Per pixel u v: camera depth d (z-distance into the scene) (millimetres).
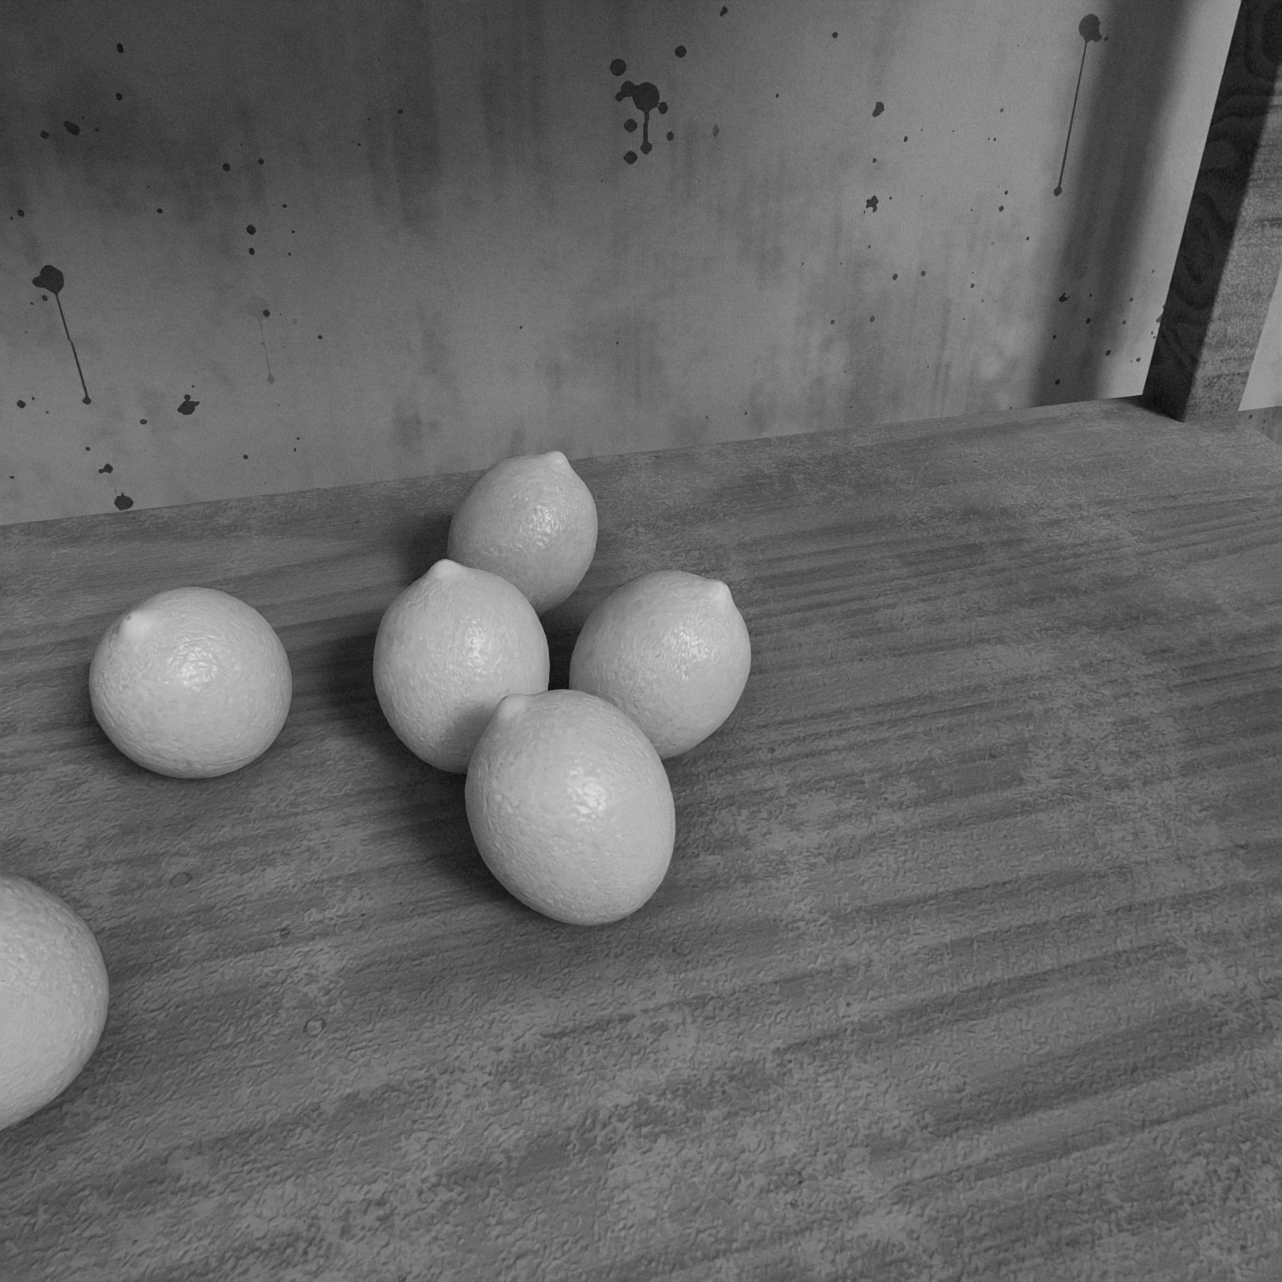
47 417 555
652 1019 314
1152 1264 262
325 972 325
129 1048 304
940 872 360
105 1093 294
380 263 559
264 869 357
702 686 366
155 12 481
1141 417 643
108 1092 294
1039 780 396
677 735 372
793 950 334
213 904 345
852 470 584
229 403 575
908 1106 294
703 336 627
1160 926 343
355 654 449
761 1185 276
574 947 334
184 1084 296
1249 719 425
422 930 338
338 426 597
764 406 660
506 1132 286
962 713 425
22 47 474
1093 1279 259
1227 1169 281
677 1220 269
